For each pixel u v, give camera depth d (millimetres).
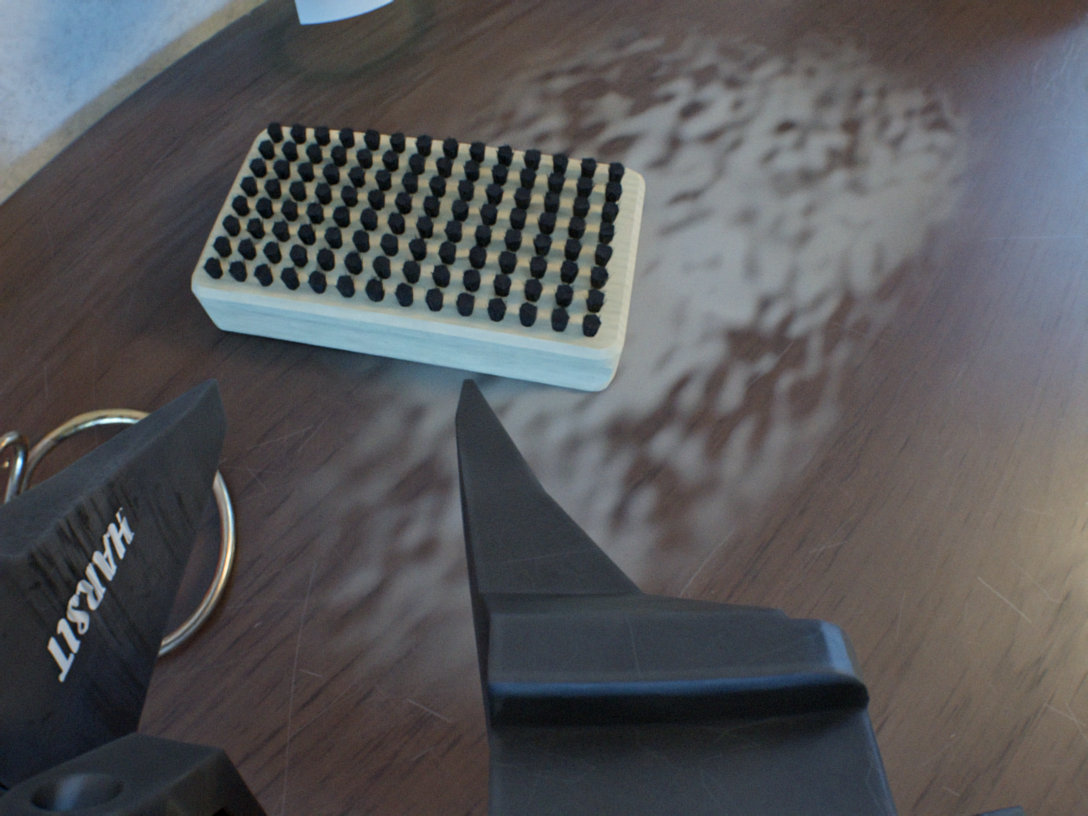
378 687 178
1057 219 246
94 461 95
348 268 194
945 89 270
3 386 205
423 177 209
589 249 201
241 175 208
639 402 209
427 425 205
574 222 198
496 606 59
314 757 170
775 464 204
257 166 203
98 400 204
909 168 249
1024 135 264
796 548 195
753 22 276
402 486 198
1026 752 172
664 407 210
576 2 275
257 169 203
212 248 192
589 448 204
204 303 199
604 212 200
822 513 199
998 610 189
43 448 179
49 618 78
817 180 244
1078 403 216
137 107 251
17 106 236
